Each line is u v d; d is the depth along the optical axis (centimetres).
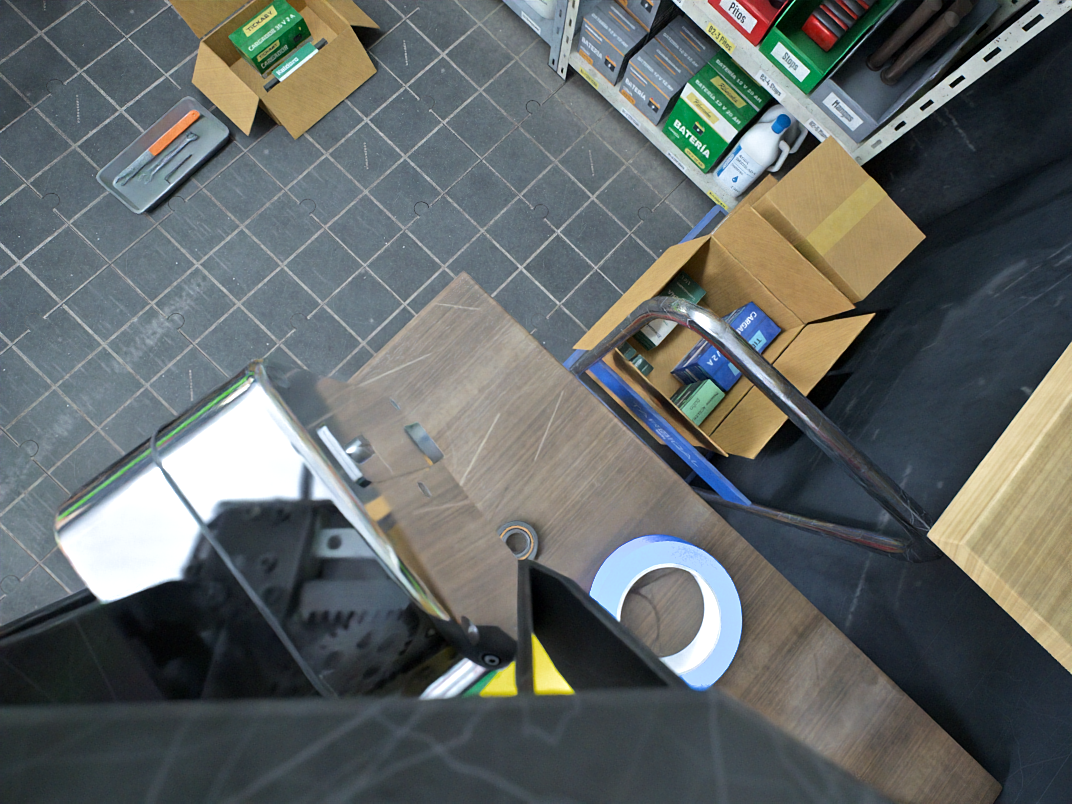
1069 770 31.6
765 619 33.0
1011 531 20.3
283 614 6.7
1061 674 35.6
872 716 32.9
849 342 76.3
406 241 123.2
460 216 125.3
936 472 59.7
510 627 9.3
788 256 80.1
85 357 112.8
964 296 85.1
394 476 9.4
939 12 87.1
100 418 111.6
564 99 131.8
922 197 121.3
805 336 88.7
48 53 119.7
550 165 129.4
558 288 125.7
